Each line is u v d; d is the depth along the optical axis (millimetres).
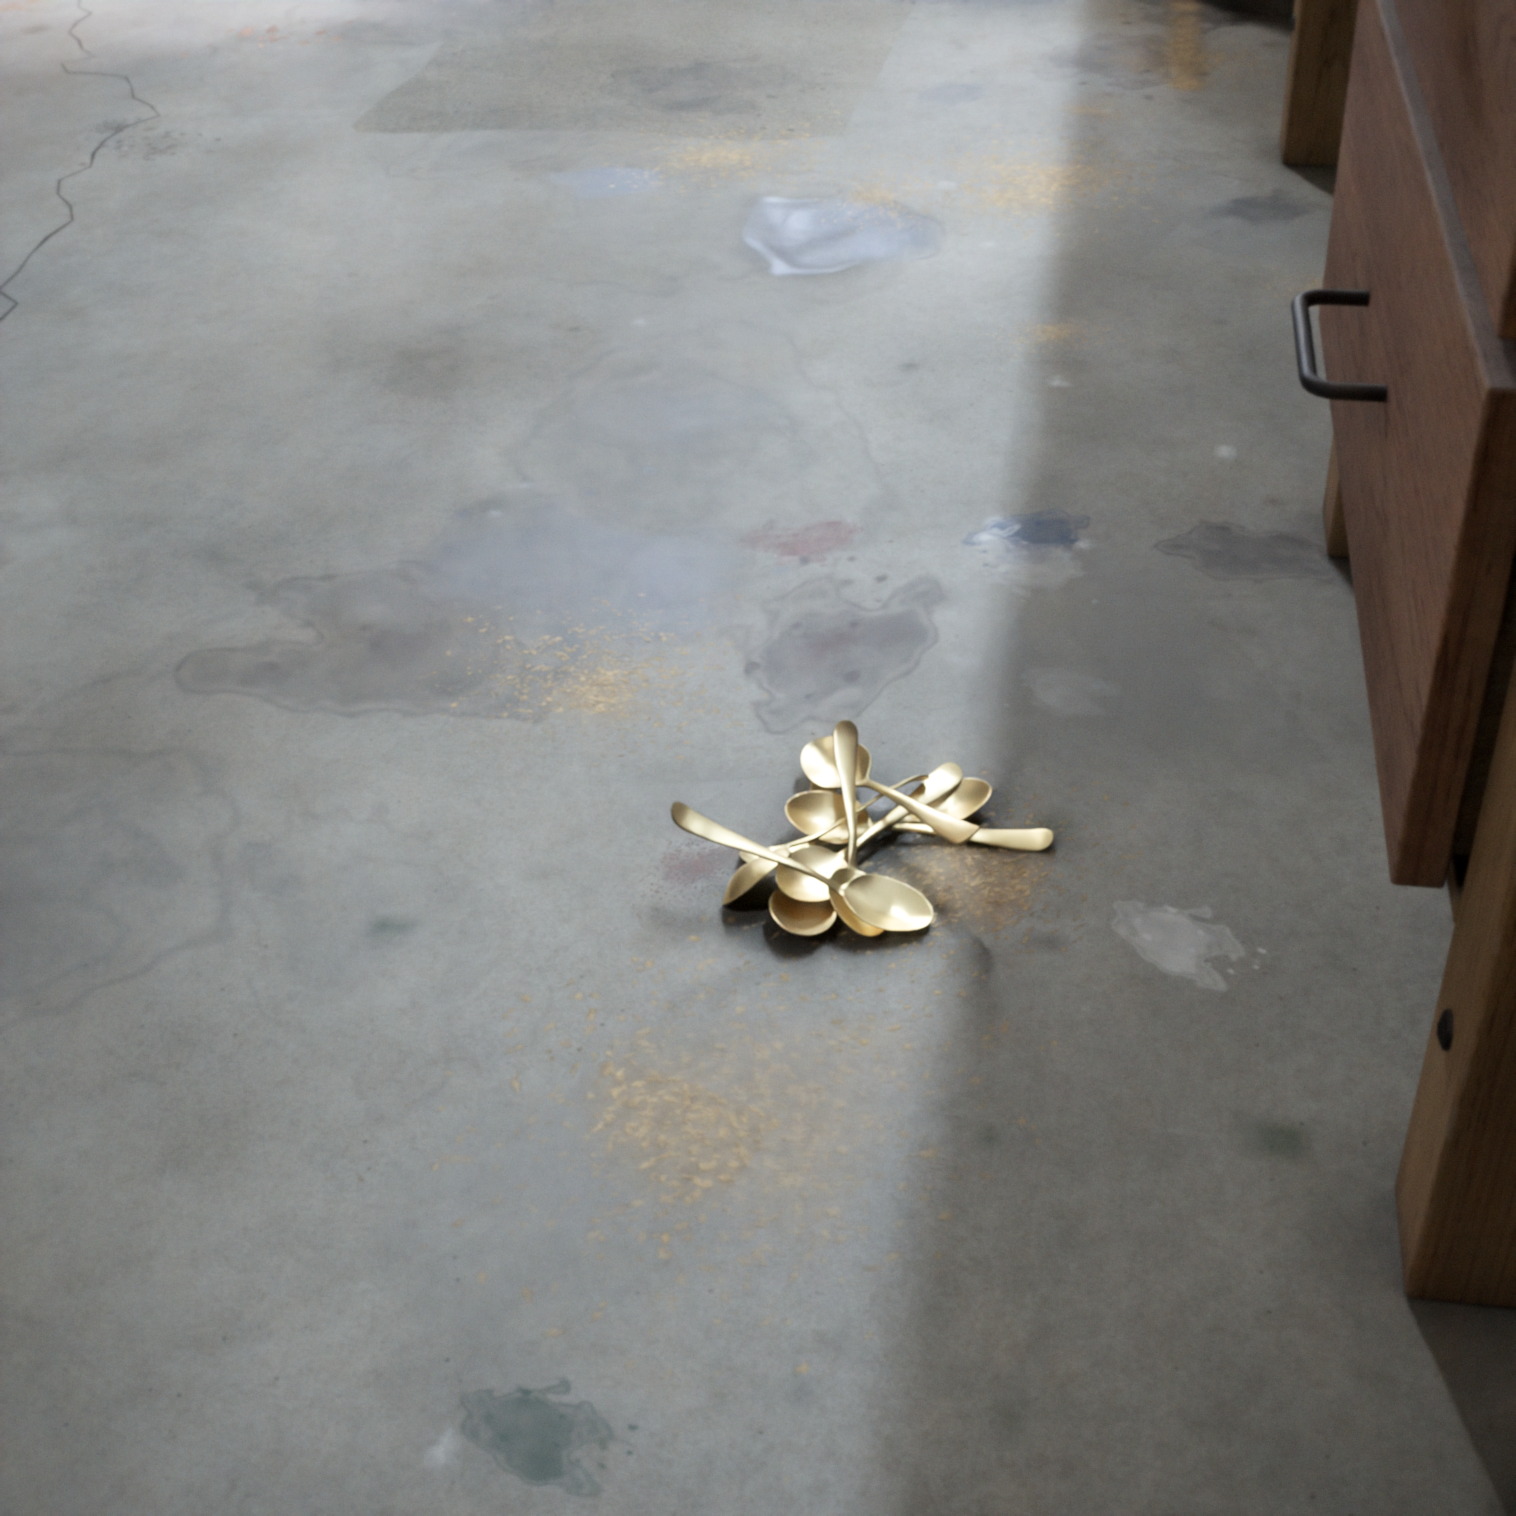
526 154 1883
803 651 1169
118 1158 866
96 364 1540
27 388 1510
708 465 1361
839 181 1790
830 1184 839
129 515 1339
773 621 1197
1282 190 1733
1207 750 1075
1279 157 1799
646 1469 731
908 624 1188
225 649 1197
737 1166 848
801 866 964
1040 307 1550
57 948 981
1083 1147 849
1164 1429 735
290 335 1567
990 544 1260
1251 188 1739
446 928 982
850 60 2075
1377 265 890
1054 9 2201
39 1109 892
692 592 1228
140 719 1141
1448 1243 753
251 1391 765
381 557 1278
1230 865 996
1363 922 957
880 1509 713
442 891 1005
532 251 1686
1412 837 720
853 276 1614
